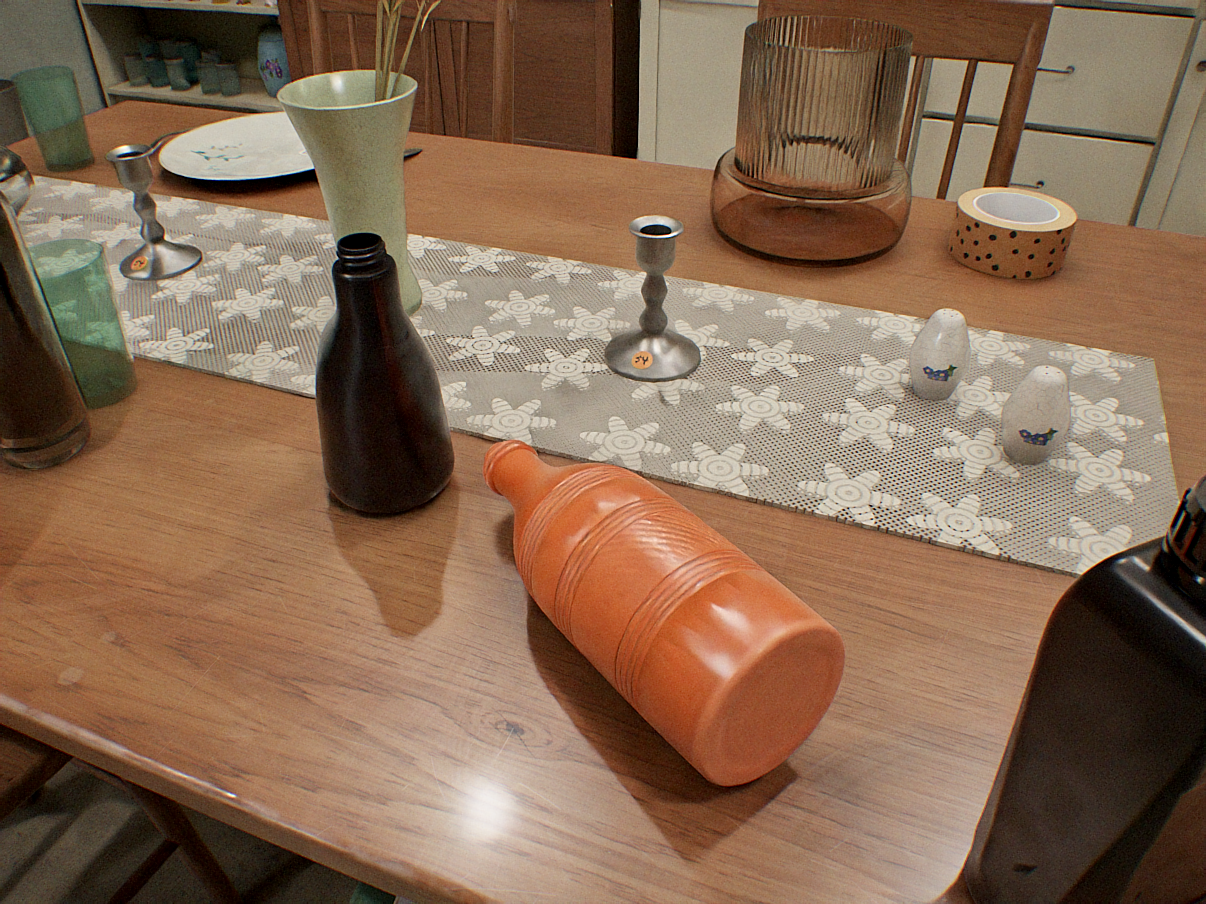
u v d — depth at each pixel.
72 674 0.505
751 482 0.636
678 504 0.489
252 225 1.007
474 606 0.545
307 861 1.207
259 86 3.801
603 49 2.824
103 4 3.596
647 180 1.102
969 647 0.515
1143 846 0.299
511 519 0.608
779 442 0.667
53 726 0.479
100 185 1.117
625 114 3.027
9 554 0.584
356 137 0.709
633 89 3.047
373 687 0.497
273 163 1.151
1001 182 1.203
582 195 1.065
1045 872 0.342
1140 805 0.291
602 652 0.443
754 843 0.422
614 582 0.441
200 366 0.761
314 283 0.881
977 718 0.476
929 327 0.685
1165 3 2.120
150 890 1.173
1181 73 2.202
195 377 0.754
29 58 3.547
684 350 0.752
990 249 0.880
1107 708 0.295
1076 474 0.639
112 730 0.475
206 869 1.068
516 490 0.548
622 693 0.444
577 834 0.427
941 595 0.548
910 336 0.789
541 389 0.727
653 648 0.414
